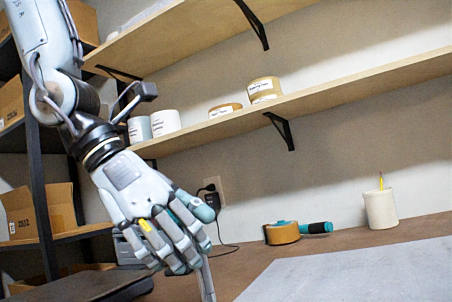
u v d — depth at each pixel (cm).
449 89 73.1
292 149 93.1
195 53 111.0
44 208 80.3
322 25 89.4
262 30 98.1
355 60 84.9
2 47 94.3
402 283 37.6
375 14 82.0
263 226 90.0
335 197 87.4
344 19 86.2
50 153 130.2
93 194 136.7
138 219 31.5
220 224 105.1
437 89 74.5
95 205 136.0
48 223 80.2
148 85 39.9
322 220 89.0
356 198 84.6
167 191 33.3
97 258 135.6
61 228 94.5
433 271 38.4
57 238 81.9
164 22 85.9
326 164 88.8
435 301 30.5
